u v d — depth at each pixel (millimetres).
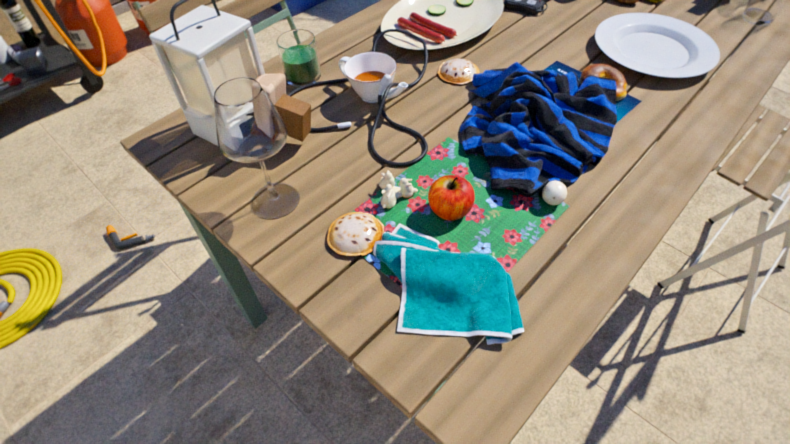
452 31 1122
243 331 1503
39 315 1532
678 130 926
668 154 885
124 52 2502
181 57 799
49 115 2221
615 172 859
